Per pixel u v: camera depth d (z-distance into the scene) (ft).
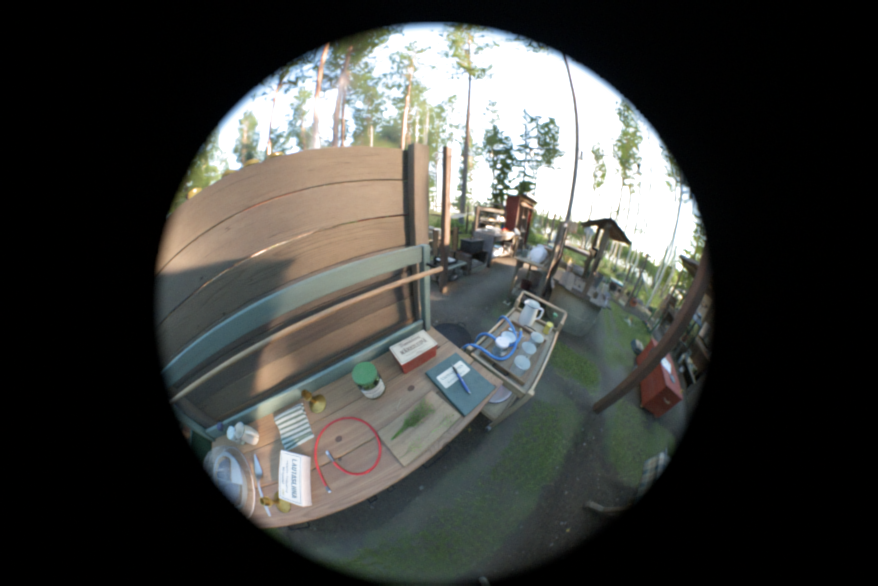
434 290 9.185
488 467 2.414
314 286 1.095
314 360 1.730
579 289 5.434
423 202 1.696
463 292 9.033
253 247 0.768
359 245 1.586
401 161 1.348
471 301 8.273
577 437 2.398
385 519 1.265
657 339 4.133
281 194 0.757
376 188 1.370
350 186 1.181
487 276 11.002
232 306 0.739
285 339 1.337
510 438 2.964
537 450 2.507
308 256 1.237
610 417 2.375
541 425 3.073
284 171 0.656
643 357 3.062
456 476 2.302
